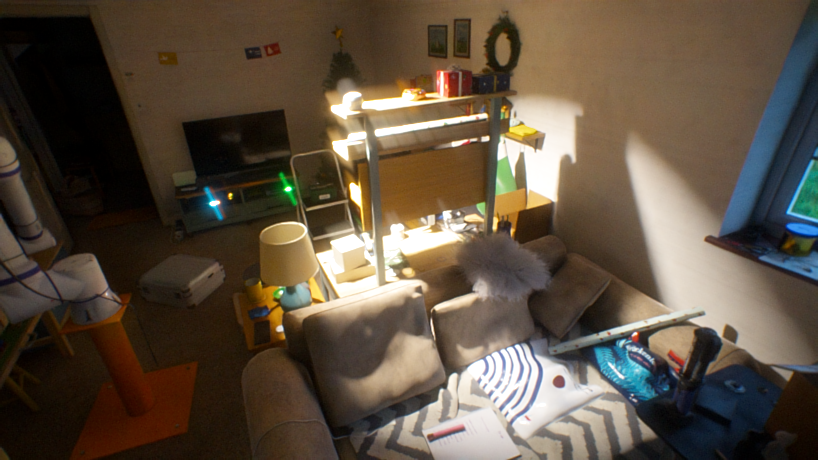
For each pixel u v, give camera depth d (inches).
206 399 92.34
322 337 62.77
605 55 78.17
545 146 98.03
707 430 48.91
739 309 66.85
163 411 89.45
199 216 160.61
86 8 136.57
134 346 108.91
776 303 62.14
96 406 91.67
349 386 63.21
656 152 73.33
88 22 222.30
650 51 70.36
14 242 67.80
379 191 69.12
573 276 80.04
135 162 241.47
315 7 164.12
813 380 45.15
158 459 80.19
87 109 236.76
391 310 66.75
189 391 93.97
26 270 67.98
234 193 170.13
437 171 73.61
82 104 234.96
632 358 67.87
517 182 110.60
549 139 96.32
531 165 104.03
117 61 145.59
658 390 64.80
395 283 74.89
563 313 77.62
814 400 42.95
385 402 64.16
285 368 64.45
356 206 151.47
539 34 91.81
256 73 165.01
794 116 61.43
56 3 133.94
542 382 65.55
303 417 56.85
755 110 59.05
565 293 79.42
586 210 90.97
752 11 57.15
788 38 54.53
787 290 60.56
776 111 59.31
